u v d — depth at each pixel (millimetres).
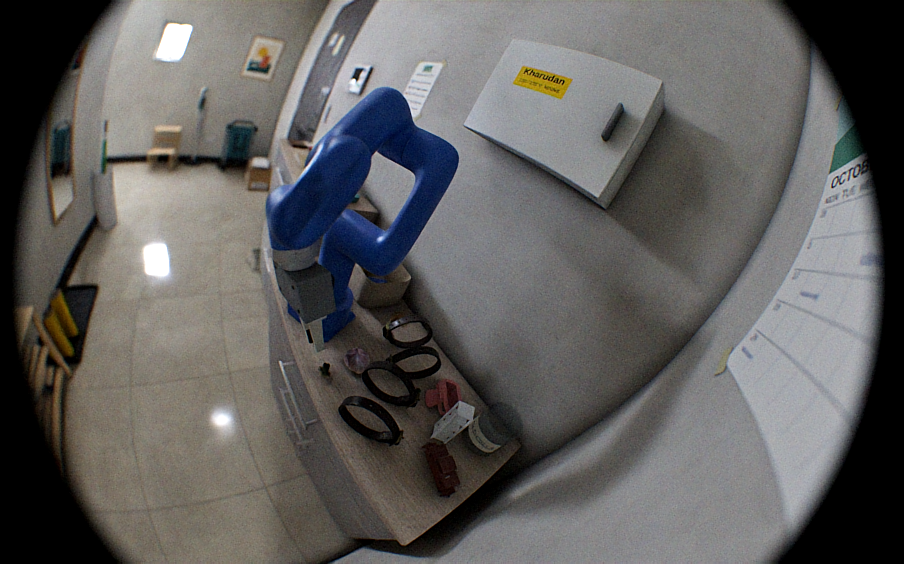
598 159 343
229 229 1718
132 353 620
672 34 236
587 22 355
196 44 1176
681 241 328
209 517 411
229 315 1201
